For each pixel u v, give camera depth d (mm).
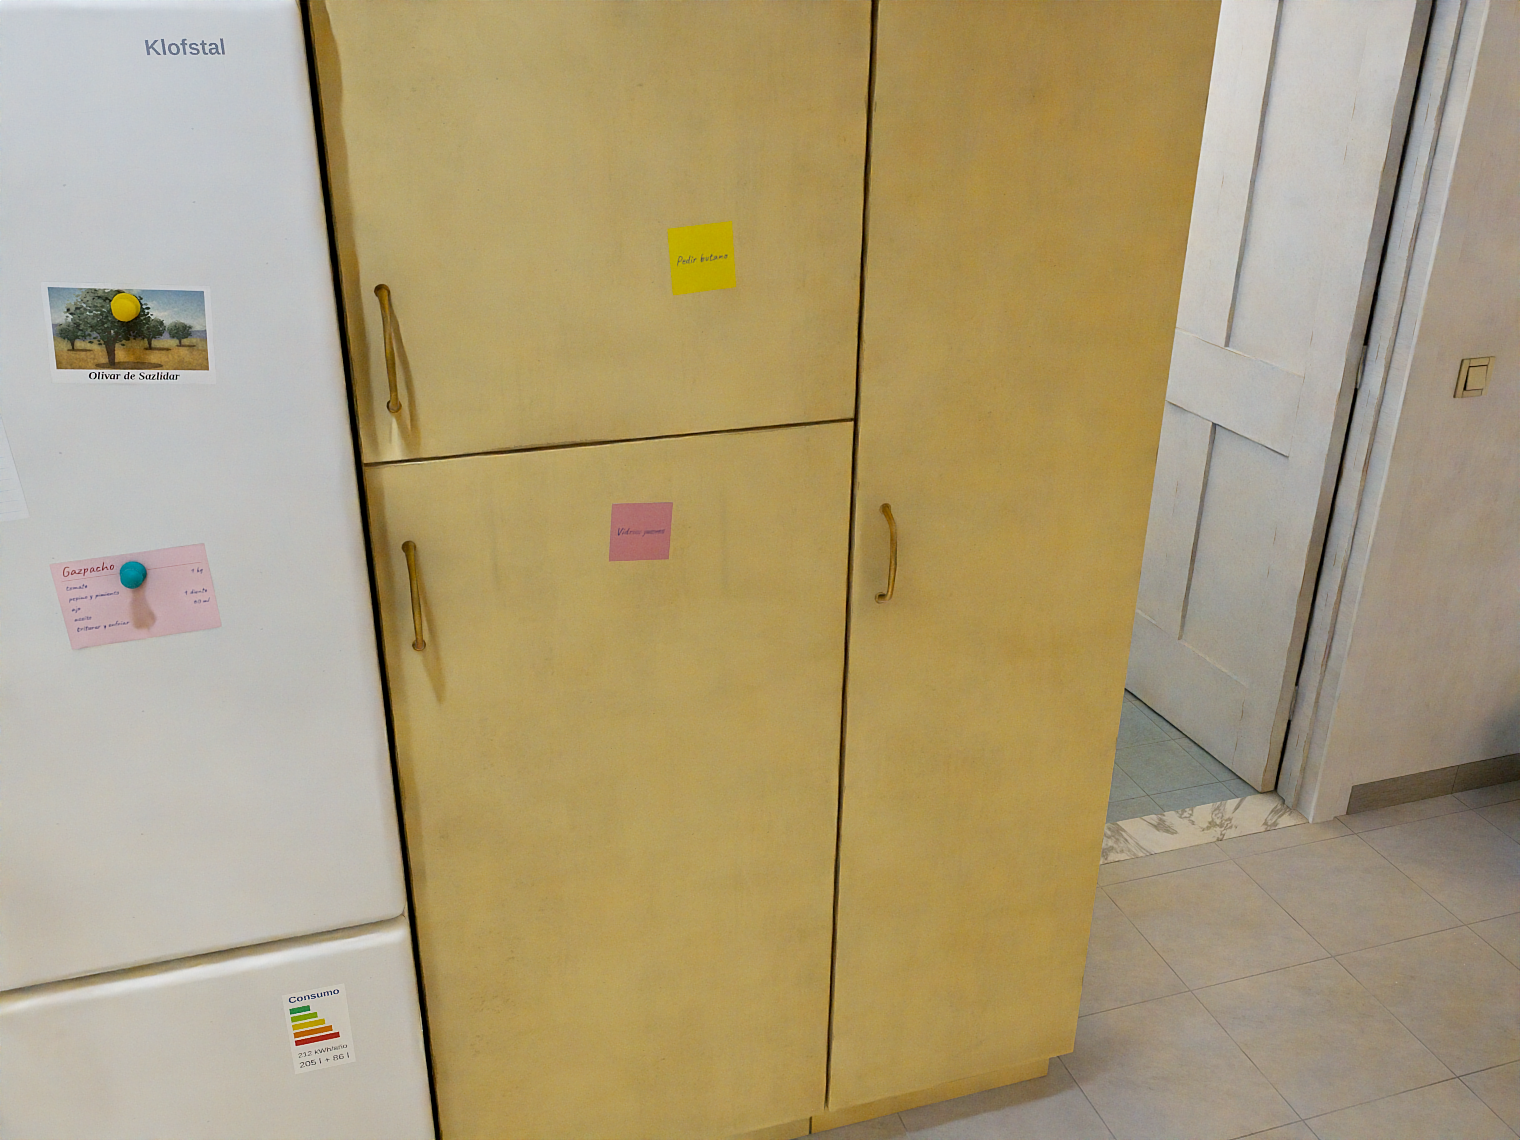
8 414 1312
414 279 1446
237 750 1525
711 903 1913
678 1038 1996
